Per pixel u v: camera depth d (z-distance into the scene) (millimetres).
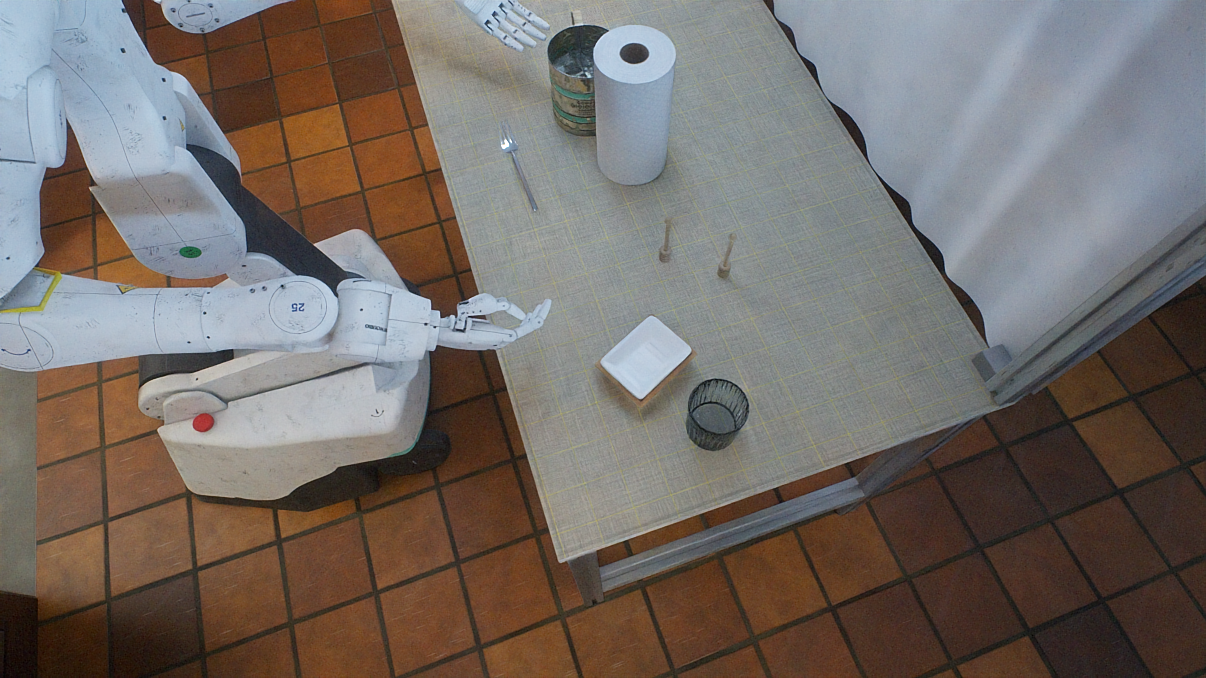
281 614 1648
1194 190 705
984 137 967
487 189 1218
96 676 1592
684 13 1412
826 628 1622
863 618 1630
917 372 1056
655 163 1189
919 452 1256
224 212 1045
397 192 2197
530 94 1317
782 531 1722
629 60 1077
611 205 1200
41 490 1785
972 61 952
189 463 1529
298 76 2426
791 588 1661
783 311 1105
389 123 2326
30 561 1708
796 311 1105
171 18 1094
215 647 1617
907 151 1136
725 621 1630
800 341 1081
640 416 1029
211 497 1678
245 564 1699
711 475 988
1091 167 829
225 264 1126
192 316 814
